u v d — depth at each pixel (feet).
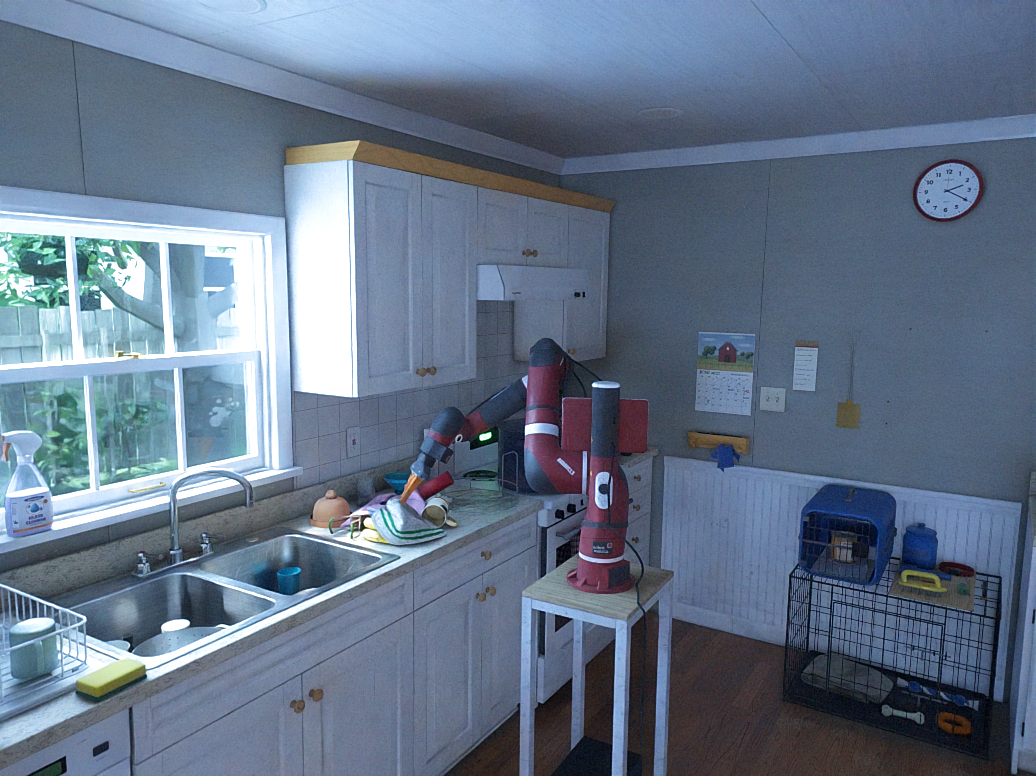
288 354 8.750
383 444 10.307
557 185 13.715
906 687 11.236
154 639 6.632
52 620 5.409
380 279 8.539
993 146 10.390
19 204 6.301
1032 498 10.426
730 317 12.448
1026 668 9.201
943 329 10.920
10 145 6.261
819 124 10.561
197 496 7.801
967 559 11.086
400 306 8.862
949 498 11.063
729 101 9.292
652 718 10.413
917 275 11.009
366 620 7.407
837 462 11.854
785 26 6.662
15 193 6.265
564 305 12.304
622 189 13.162
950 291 10.824
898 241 11.084
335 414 9.502
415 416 10.832
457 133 10.914
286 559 8.430
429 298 9.294
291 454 8.916
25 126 6.342
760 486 12.492
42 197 6.435
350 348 8.342
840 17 6.448
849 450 11.744
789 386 12.092
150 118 7.215
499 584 9.436
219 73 7.712
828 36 6.923
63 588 6.845
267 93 8.260
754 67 7.876
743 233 12.191
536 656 10.324
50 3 6.276
